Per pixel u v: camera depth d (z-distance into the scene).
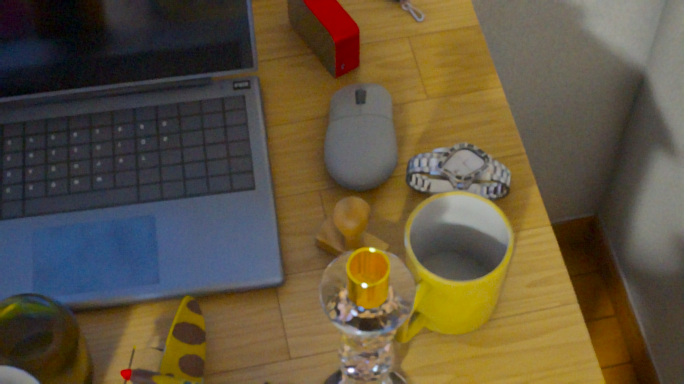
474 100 1.074
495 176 0.986
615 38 1.412
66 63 1.033
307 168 1.035
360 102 1.030
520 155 1.041
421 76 1.089
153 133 1.037
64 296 0.952
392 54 1.103
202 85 1.067
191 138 1.034
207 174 1.015
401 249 0.990
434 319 0.927
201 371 0.915
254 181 1.011
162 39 1.031
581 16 1.364
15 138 1.036
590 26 1.383
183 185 1.009
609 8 1.362
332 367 0.933
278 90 1.081
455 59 1.100
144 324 0.954
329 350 0.941
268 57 1.102
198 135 1.036
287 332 0.950
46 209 0.995
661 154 1.473
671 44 1.378
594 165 1.645
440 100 1.074
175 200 1.001
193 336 0.924
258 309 0.961
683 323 1.496
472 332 0.949
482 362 0.934
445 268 0.974
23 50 1.019
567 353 0.938
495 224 0.919
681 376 1.533
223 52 1.049
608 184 1.695
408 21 1.125
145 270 0.964
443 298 0.893
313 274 0.978
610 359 1.700
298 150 1.045
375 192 1.021
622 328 1.715
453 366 0.933
